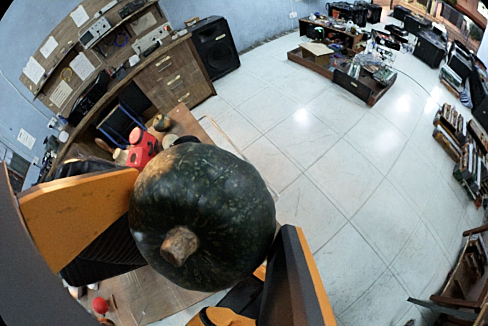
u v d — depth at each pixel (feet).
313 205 3.685
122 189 0.210
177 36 3.740
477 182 1.616
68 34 2.170
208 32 5.087
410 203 2.962
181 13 4.550
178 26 4.941
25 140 2.755
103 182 0.168
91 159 0.392
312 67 5.569
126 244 0.528
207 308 1.683
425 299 1.662
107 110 4.241
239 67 6.801
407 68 4.858
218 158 0.200
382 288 2.364
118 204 0.206
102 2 2.260
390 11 9.527
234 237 0.171
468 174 1.952
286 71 5.977
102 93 3.471
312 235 3.402
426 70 4.570
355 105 4.584
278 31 7.625
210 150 0.212
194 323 1.481
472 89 2.751
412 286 2.045
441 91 3.864
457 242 1.840
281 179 4.146
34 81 2.043
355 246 3.025
